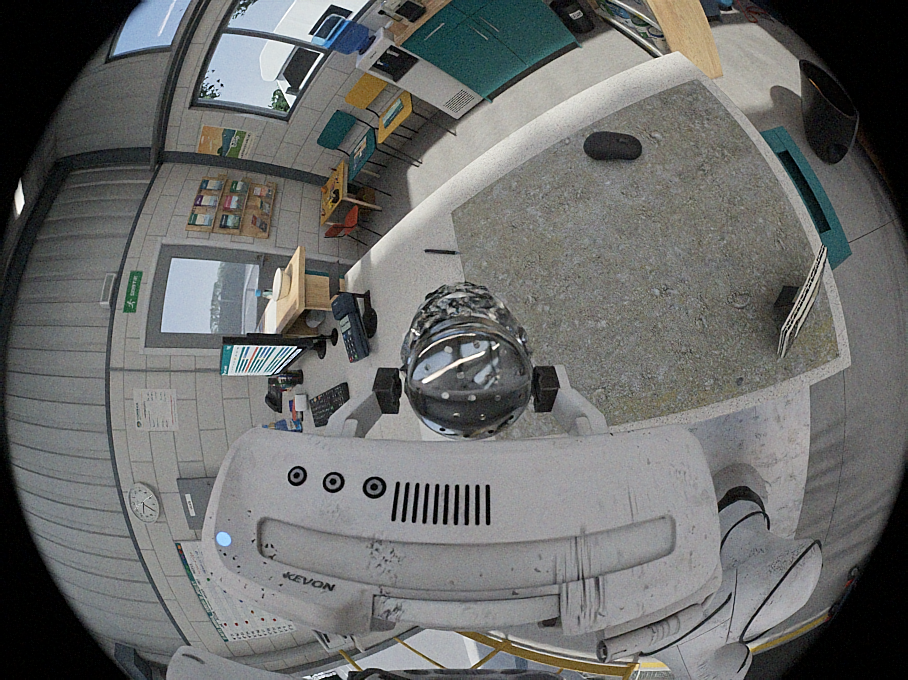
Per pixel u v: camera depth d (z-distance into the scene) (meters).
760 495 0.268
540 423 0.534
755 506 0.236
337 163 2.575
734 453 0.375
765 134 0.219
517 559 0.075
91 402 0.904
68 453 0.558
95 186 0.842
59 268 0.606
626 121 0.388
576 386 0.488
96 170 0.785
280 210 2.457
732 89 0.588
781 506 0.259
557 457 0.098
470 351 0.119
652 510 0.078
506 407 0.127
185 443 1.467
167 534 1.083
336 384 1.154
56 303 0.610
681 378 0.362
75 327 0.824
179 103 1.012
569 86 1.321
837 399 0.420
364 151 2.130
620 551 0.071
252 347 0.844
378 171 2.846
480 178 0.645
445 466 0.098
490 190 0.621
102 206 0.979
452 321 0.132
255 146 1.955
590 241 0.468
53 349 0.581
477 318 0.132
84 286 0.908
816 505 0.392
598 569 0.068
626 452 0.096
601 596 0.059
